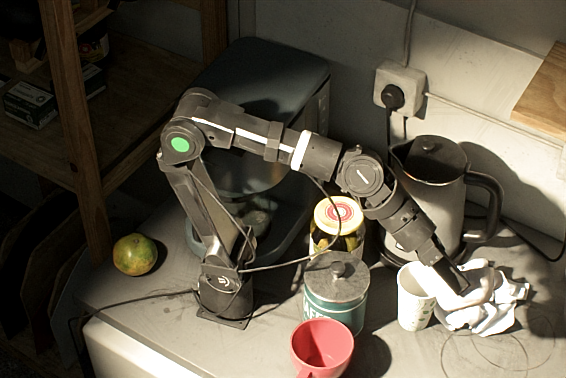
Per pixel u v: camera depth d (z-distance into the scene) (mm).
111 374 1602
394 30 1548
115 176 1660
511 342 1464
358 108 1720
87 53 1817
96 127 1732
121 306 1518
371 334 1480
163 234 1639
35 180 2694
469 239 1555
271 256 1567
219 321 1492
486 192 1667
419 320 1454
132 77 1847
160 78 1844
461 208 1508
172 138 1208
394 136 1713
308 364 1324
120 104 1783
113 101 1790
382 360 1442
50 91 1816
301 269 1581
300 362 1331
